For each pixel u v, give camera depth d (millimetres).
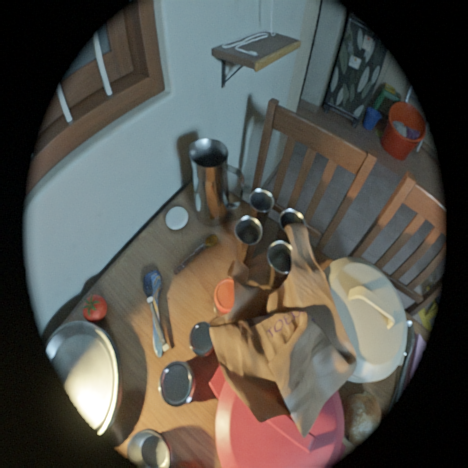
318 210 1664
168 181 628
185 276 509
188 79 514
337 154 618
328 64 2106
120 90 404
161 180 597
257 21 646
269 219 619
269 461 253
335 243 1503
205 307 472
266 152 789
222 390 318
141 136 467
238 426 279
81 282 473
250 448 264
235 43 565
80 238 426
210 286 499
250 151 1122
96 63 368
